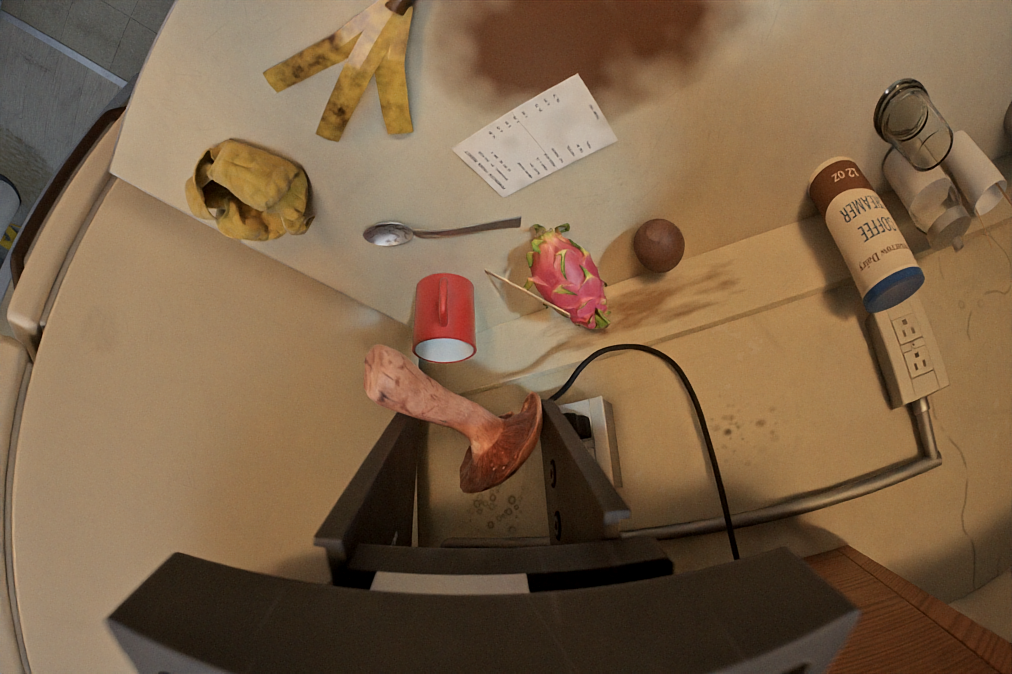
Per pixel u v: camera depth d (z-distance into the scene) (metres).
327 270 0.469
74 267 0.231
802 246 0.393
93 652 0.132
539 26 0.218
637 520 0.432
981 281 0.228
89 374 0.235
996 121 0.144
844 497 0.283
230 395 0.373
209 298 0.376
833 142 0.282
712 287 0.453
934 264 0.283
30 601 0.099
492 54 0.239
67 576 0.150
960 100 0.160
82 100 0.679
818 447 0.336
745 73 0.236
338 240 0.419
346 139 0.297
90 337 0.242
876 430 0.297
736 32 0.203
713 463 0.375
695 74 0.246
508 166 0.340
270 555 0.350
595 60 0.243
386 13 0.190
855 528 0.277
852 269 0.295
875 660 0.075
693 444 0.426
